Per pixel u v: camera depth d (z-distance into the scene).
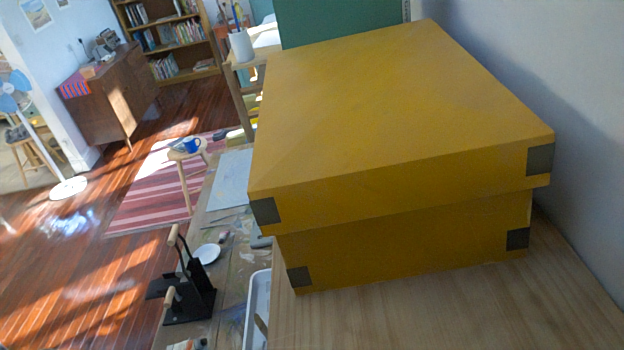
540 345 0.262
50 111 3.779
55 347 2.347
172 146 3.021
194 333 1.085
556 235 0.329
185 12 5.458
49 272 2.913
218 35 5.344
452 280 0.315
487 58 0.418
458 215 0.293
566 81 0.286
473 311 0.291
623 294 0.268
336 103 0.349
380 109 0.324
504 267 0.315
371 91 0.354
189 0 5.195
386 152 0.273
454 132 0.276
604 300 0.277
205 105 4.857
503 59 0.381
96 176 3.961
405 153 0.267
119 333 2.333
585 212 0.294
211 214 1.499
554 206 0.338
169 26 5.568
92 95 3.874
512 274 0.308
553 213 0.342
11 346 2.422
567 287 0.291
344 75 0.395
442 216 0.293
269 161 0.295
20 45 3.512
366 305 0.313
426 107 0.311
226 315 1.112
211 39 5.502
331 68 0.417
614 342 0.254
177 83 5.736
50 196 3.791
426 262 0.317
